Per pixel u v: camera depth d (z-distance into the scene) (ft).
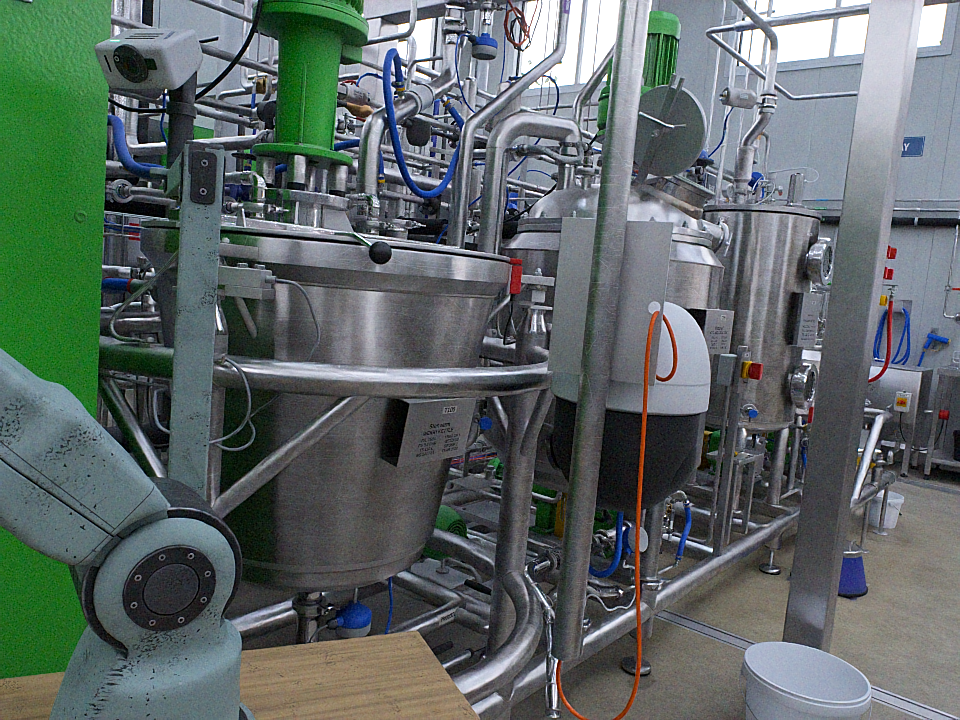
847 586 11.203
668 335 4.001
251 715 1.706
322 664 2.570
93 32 3.212
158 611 1.411
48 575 3.370
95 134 3.272
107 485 1.330
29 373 1.421
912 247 21.841
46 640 3.402
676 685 8.187
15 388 1.246
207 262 2.166
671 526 9.997
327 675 2.504
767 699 6.782
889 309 15.082
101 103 3.274
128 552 1.381
